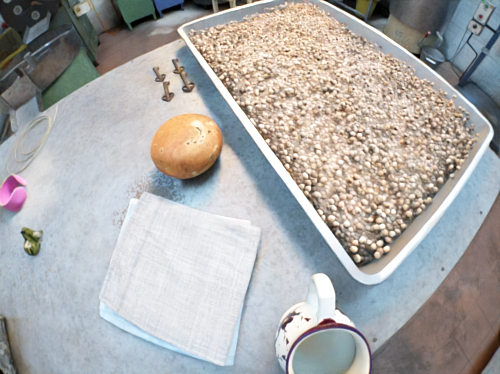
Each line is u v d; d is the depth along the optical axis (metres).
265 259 0.227
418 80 0.363
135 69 0.415
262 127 0.292
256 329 0.187
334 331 0.172
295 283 0.213
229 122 0.328
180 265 0.210
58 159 0.295
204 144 0.249
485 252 0.859
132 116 0.341
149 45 1.916
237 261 0.213
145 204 0.249
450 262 0.210
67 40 0.960
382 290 0.203
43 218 0.238
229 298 0.192
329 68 0.352
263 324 0.190
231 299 0.191
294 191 0.223
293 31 0.446
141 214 0.241
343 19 0.462
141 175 0.281
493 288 0.740
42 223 0.233
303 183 0.258
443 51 1.833
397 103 0.330
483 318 0.665
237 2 2.398
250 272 0.208
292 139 0.296
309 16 0.485
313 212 0.211
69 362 0.136
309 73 0.347
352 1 2.495
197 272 0.207
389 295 0.199
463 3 1.352
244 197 0.266
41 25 1.066
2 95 0.697
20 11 0.886
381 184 0.250
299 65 0.372
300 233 0.242
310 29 0.455
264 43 0.416
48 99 0.974
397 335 0.713
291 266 0.223
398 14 1.501
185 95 0.362
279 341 0.138
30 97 0.851
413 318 0.745
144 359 0.160
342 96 0.335
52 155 0.300
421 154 0.269
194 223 0.235
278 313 0.196
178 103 0.352
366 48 0.402
